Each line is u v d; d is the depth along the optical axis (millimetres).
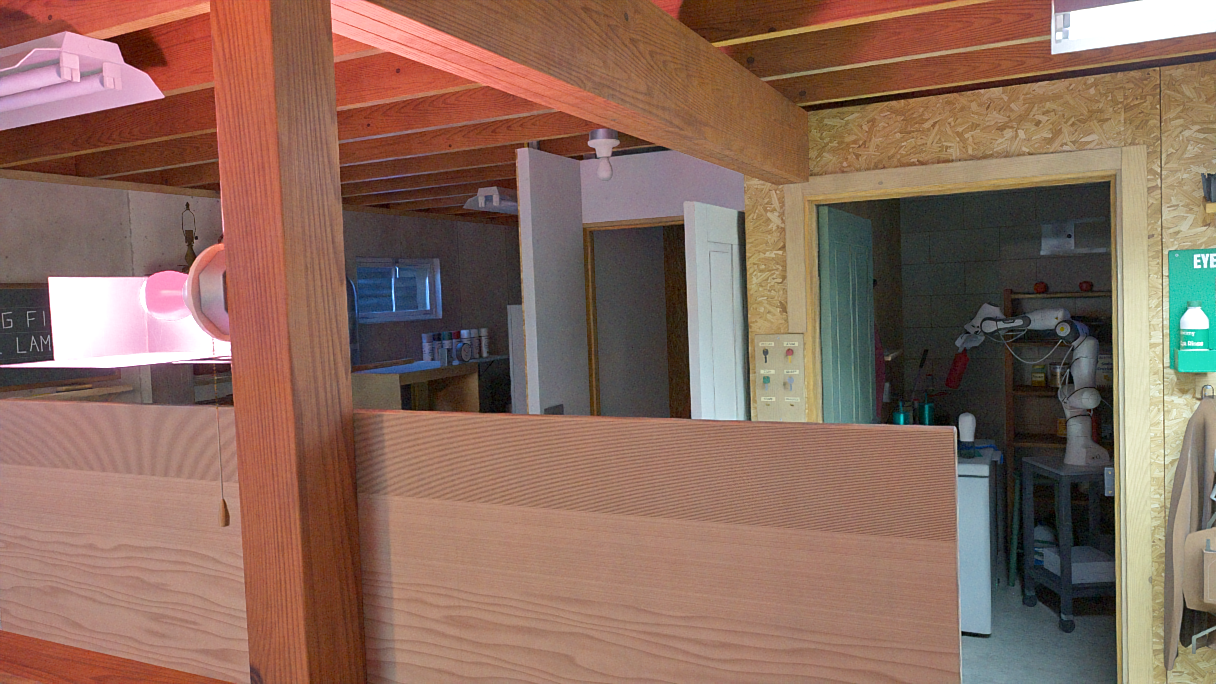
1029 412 5373
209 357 1041
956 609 719
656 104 1755
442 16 1124
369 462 987
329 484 954
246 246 925
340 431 970
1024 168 2633
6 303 3395
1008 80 2884
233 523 1090
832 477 758
